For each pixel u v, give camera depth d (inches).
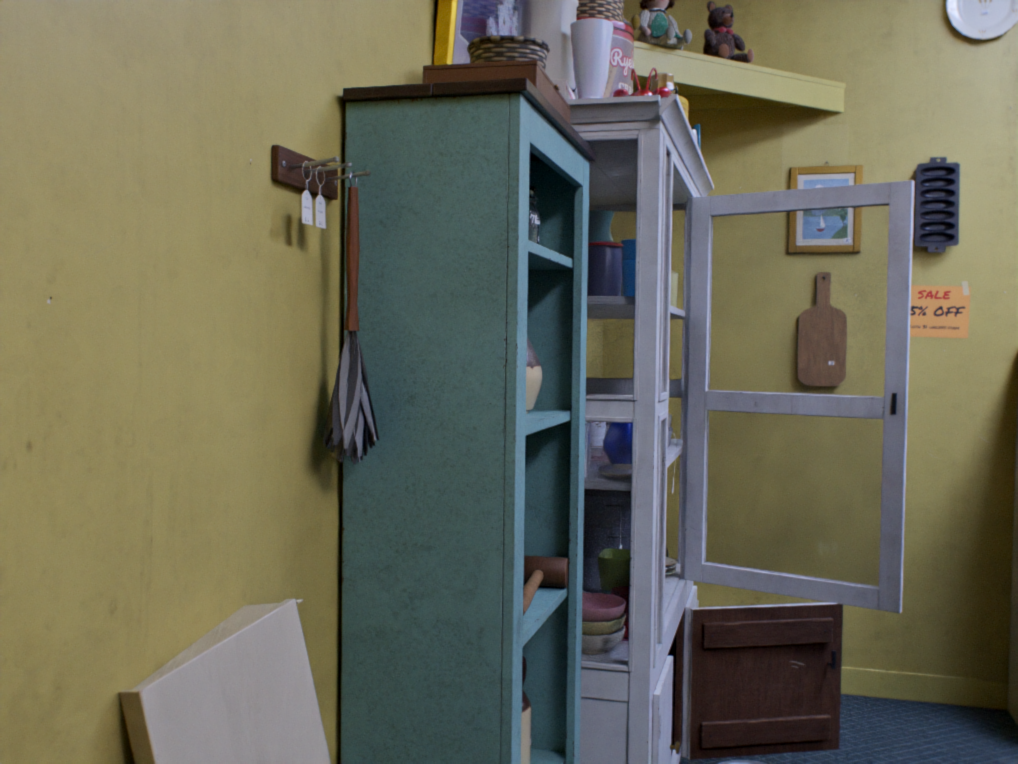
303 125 57.09
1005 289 140.93
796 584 108.47
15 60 35.63
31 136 36.47
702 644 113.79
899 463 102.10
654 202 82.50
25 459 36.55
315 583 59.92
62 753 38.82
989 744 129.64
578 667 80.30
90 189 39.65
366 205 61.37
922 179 142.33
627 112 82.22
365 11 65.13
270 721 47.28
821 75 146.25
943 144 142.37
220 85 48.61
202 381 47.67
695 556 115.11
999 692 142.36
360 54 64.52
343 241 62.66
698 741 114.41
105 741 41.31
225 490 49.88
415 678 61.54
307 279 58.01
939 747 128.44
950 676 144.27
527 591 72.46
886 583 103.09
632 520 83.68
